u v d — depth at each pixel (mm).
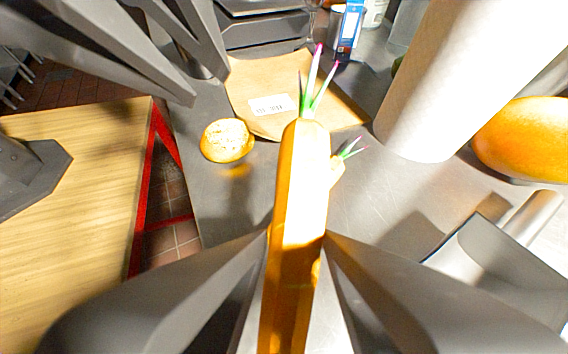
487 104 202
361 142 299
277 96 363
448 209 233
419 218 225
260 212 226
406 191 247
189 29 93
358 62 464
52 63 2315
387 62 467
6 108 1783
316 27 605
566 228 221
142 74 75
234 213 225
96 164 393
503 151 235
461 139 244
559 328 128
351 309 68
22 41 67
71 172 380
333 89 381
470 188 252
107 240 303
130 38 64
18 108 1786
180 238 1101
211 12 86
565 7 140
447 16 179
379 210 230
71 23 58
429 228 218
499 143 236
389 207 233
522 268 164
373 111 348
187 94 80
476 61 178
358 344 60
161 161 1438
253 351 154
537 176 223
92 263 283
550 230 219
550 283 152
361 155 283
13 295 258
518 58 167
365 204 235
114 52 66
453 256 196
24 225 315
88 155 407
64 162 383
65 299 256
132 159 402
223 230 212
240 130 261
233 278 63
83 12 56
